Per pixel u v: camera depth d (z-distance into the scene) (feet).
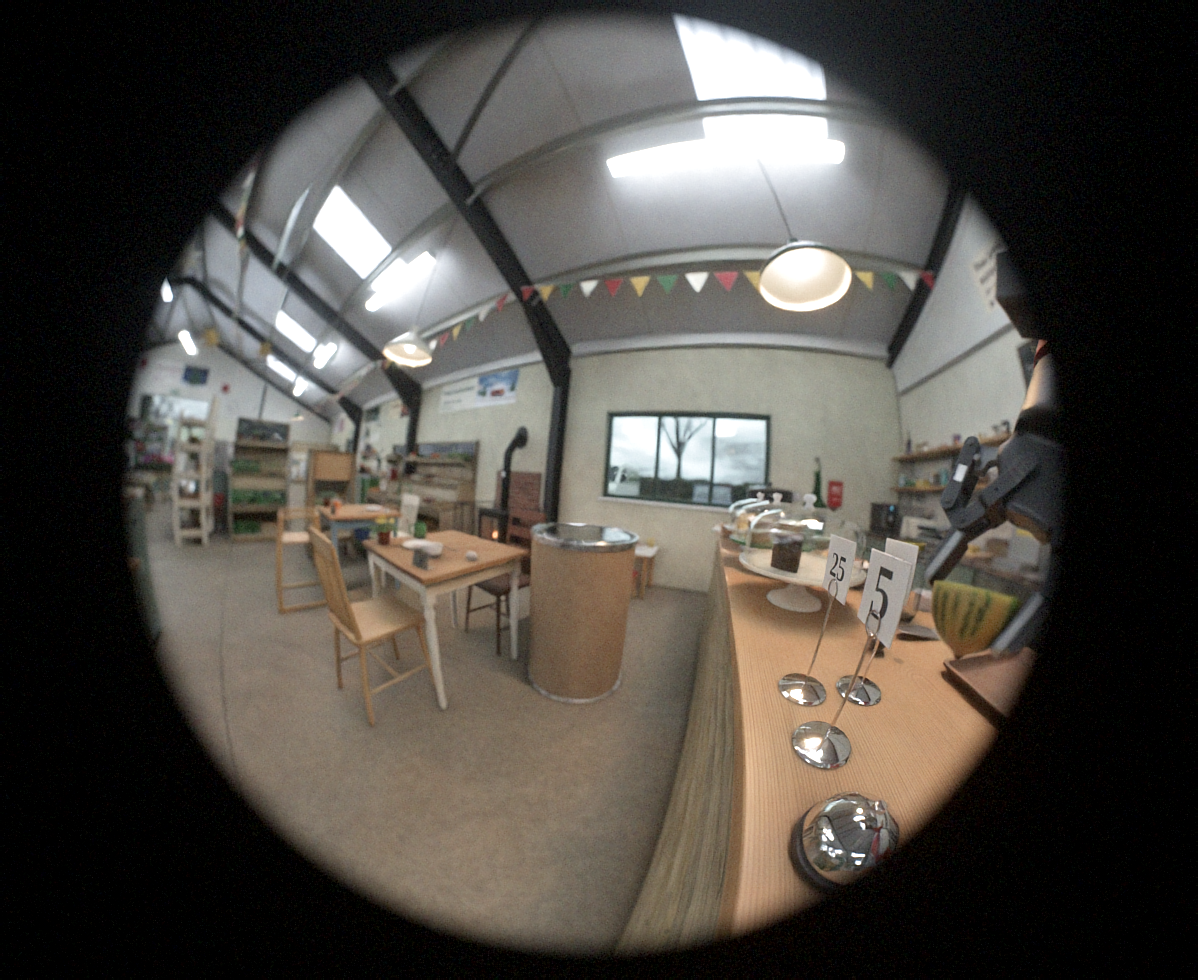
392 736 2.255
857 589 1.806
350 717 2.227
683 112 2.661
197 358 9.111
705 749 1.404
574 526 5.280
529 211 6.163
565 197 5.642
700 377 9.660
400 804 1.335
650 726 3.323
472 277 8.858
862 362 6.957
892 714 0.462
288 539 4.328
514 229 6.818
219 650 1.616
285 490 8.159
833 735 0.479
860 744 0.413
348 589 5.935
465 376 14.664
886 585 0.469
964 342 2.649
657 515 10.220
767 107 1.860
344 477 7.747
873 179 2.201
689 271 7.315
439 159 3.767
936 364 3.943
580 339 11.510
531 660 4.315
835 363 7.459
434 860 0.840
